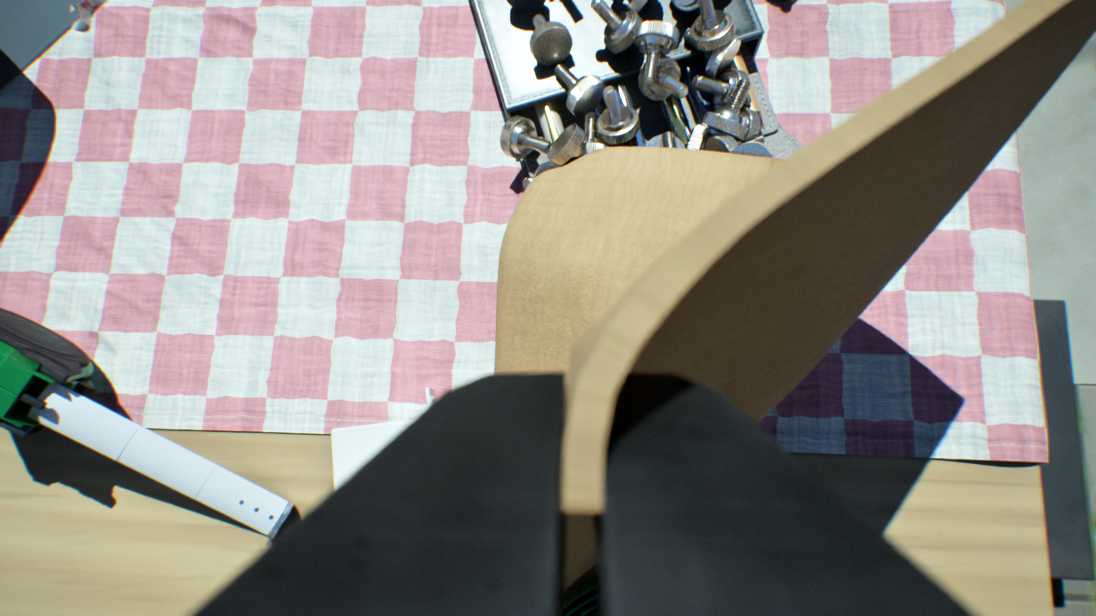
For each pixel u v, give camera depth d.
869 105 0.089
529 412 0.085
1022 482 0.317
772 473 0.072
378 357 0.347
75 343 0.360
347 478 0.073
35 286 0.368
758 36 0.341
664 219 0.287
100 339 0.360
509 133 0.336
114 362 0.357
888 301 0.337
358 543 0.064
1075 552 0.926
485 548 0.062
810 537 0.063
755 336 0.146
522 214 0.302
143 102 0.386
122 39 0.393
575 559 0.191
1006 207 0.339
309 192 0.369
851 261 0.143
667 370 0.134
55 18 0.399
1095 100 1.134
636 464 0.074
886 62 0.361
